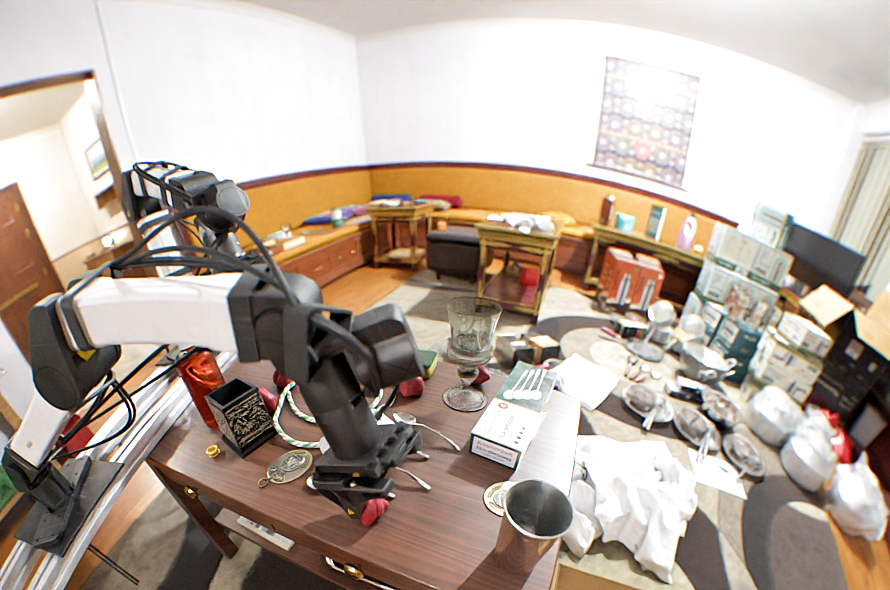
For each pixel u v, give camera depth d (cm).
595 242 214.3
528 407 52.0
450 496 47.3
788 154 100.9
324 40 170.0
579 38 126.2
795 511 97.7
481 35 158.4
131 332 23.7
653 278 179.4
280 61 158.6
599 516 96.8
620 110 170.4
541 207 287.9
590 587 77.5
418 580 40.0
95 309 21.2
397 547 42.9
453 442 53.8
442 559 41.4
